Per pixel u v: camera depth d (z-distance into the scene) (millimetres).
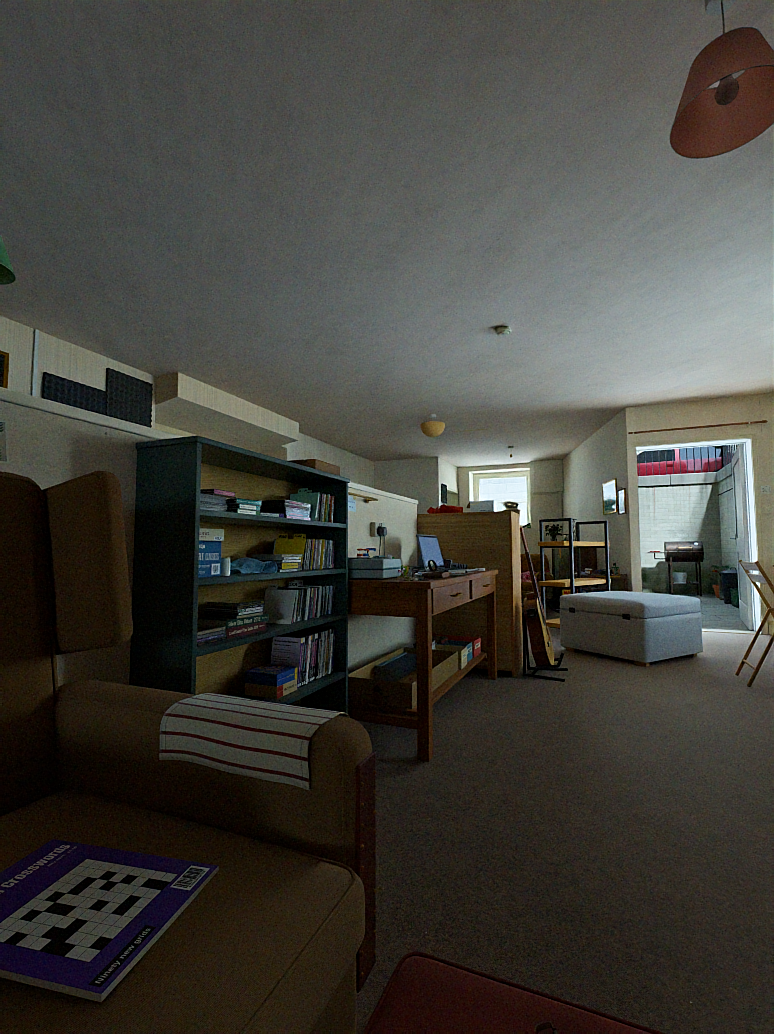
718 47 1376
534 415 6064
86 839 718
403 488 8905
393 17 1536
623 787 1820
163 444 1419
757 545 5164
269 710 838
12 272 2243
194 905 574
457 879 1313
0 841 718
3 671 888
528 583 7382
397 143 2011
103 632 961
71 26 1560
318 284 3072
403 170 2154
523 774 1928
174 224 2505
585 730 2397
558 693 3020
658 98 1814
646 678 3367
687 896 1246
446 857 1407
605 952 1073
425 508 8715
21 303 3297
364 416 6088
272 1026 465
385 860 1394
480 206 2380
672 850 1437
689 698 2910
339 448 7961
